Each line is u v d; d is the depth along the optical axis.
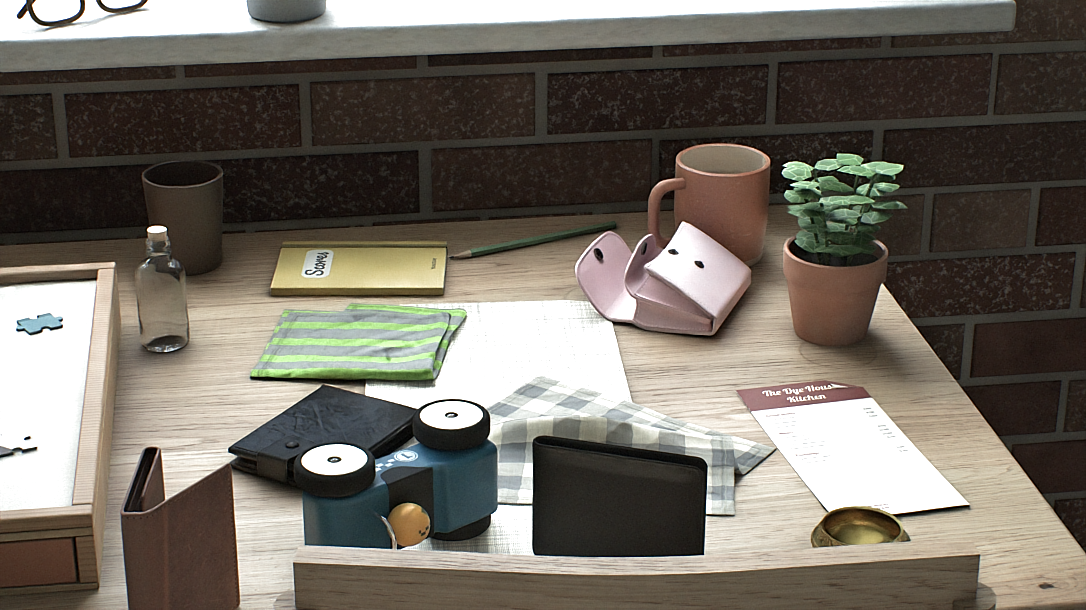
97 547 1.354
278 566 1.377
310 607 1.128
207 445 1.532
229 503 1.298
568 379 1.631
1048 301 2.251
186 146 2.032
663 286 1.722
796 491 1.473
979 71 2.128
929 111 2.138
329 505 1.316
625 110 2.086
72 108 2.000
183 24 1.859
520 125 2.076
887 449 1.531
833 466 1.507
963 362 2.271
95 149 2.019
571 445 1.352
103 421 1.470
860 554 1.128
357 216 2.094
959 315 2.246
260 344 1.693
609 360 1.663
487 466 1.382
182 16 1.882
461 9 1.908
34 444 1.428
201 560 1.287
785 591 1.121
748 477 1.492
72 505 1.340
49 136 2.007
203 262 1.819
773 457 1.520
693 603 1.117
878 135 2.146
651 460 1.326
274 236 1.905
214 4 1.919
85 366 1.546
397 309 1.746
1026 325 2.259
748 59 2.090
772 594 1.121
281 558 1.387
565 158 2.098
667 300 1.716
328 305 1.764
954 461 1.515
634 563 1.118
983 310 2.243
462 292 1.791
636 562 1.119
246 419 1.571
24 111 1.993
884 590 1.130
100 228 2.054
